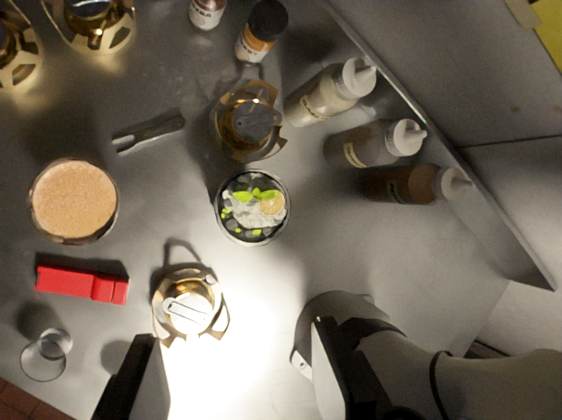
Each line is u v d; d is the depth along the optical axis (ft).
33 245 1.452
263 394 1.848
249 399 1.827
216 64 1.603
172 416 1.712
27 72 1.374
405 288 2.052
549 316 2.484
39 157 1.425
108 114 1.490
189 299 1.486
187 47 1.556
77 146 1.466
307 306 1.852
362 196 1.901
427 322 2.134
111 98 1.486
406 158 1.963
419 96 1.545
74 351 1.545
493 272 2.270
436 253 2.097
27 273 1.455
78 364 1.555
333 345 0.313
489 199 1.760
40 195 1.139
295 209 1.792
